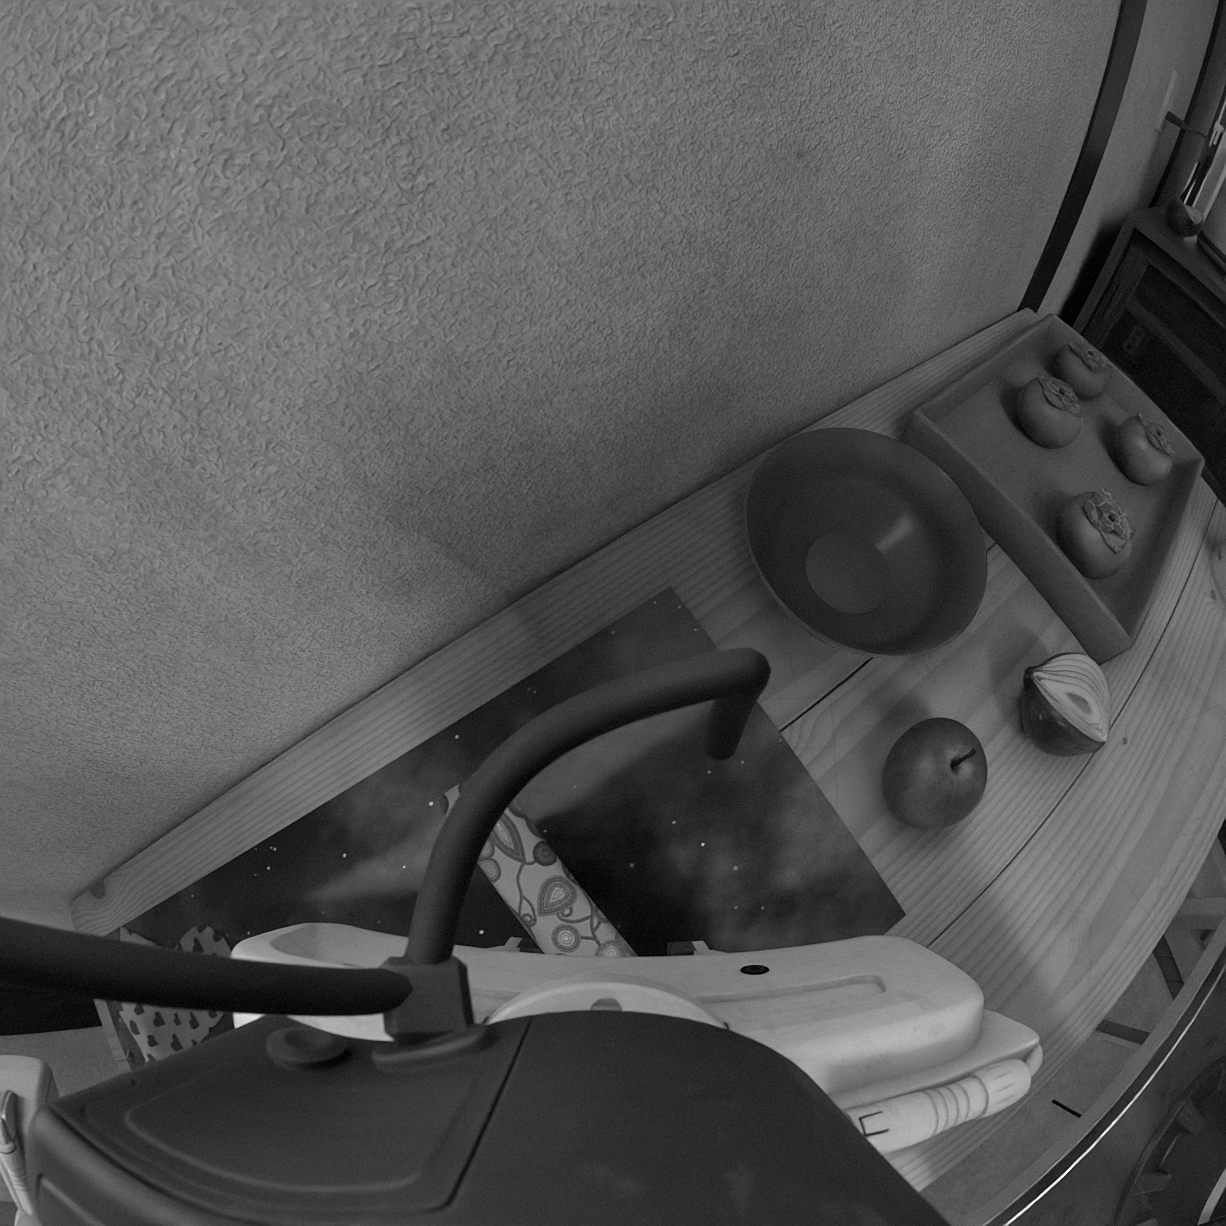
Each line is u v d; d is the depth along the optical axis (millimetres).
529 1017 58
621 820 307
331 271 145
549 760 66
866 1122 55
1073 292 537
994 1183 485
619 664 349
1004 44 133
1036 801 263
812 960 122
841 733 309
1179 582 294
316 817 330
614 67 125
